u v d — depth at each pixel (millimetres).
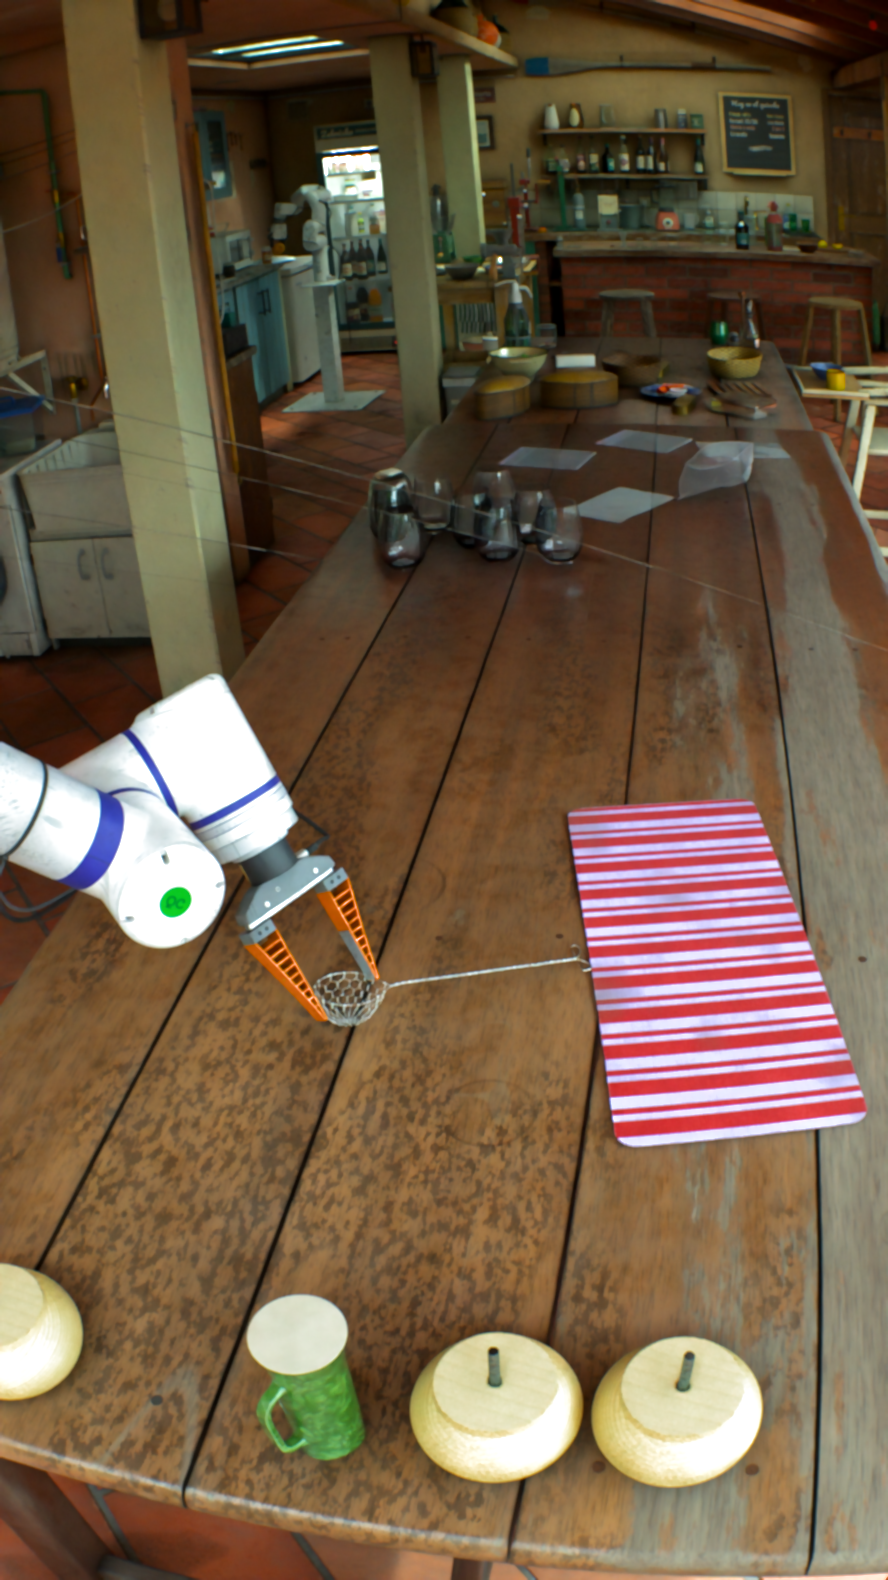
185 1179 1046
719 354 3871
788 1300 868
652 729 1693
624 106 7684
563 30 7439
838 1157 992
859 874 1353
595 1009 1204
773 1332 843
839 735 1635
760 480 2683
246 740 1152
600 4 7258
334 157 7794
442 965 1287
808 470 2744
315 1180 1037
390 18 4133
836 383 3651
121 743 1119
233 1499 755
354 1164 1051
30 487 3808
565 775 1604
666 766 1603
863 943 1245
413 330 5599
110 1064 1187
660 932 1296
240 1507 752
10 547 3884
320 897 1231
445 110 6405
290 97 8121
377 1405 825
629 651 1918
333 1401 741
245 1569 1365
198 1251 972
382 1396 832
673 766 1602
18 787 904
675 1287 897
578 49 7502
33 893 2858
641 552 2304
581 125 7708
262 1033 1216
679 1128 1046
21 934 2714
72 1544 1144
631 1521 713
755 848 1414
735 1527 695
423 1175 1033
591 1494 738
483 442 3103
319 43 5349
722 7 5776
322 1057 1178
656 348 4256
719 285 6514
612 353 4193
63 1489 1480
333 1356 711
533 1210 986
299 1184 1034
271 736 1768
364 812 1567
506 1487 751
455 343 7014
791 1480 721
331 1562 1373
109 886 978
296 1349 717
